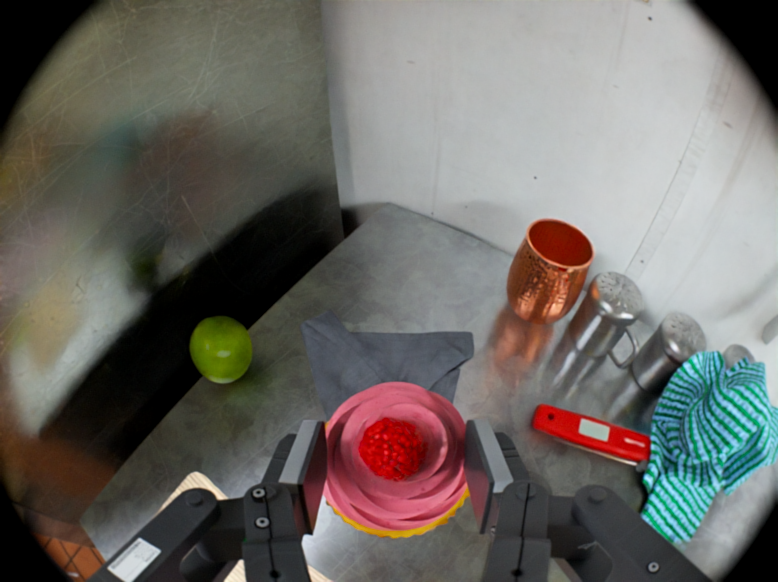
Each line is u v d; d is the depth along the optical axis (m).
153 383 0.446
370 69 0.458
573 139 0.375
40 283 0.248
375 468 0.104
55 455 0.310
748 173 0.250
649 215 0.374
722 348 0.402
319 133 0.510
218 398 0.394
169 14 0.228
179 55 0.268
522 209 0.490
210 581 0.070
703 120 0.253
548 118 0.376
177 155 0.337
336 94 0.523
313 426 0.120
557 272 0.363
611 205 0.401
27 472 0.266
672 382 0.341
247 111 0.385
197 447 0.356
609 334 0.384
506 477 0.093
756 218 0.271
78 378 0.327
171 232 0.380
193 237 0.413
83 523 0.276
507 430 0.374
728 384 0.289
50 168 0.213
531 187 0.458
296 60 0.397
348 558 0.295
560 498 0.086
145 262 0.365
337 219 0.661
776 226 0.254
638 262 0.424
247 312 0.568
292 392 0.402
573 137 0.373
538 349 0.434
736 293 0.343
